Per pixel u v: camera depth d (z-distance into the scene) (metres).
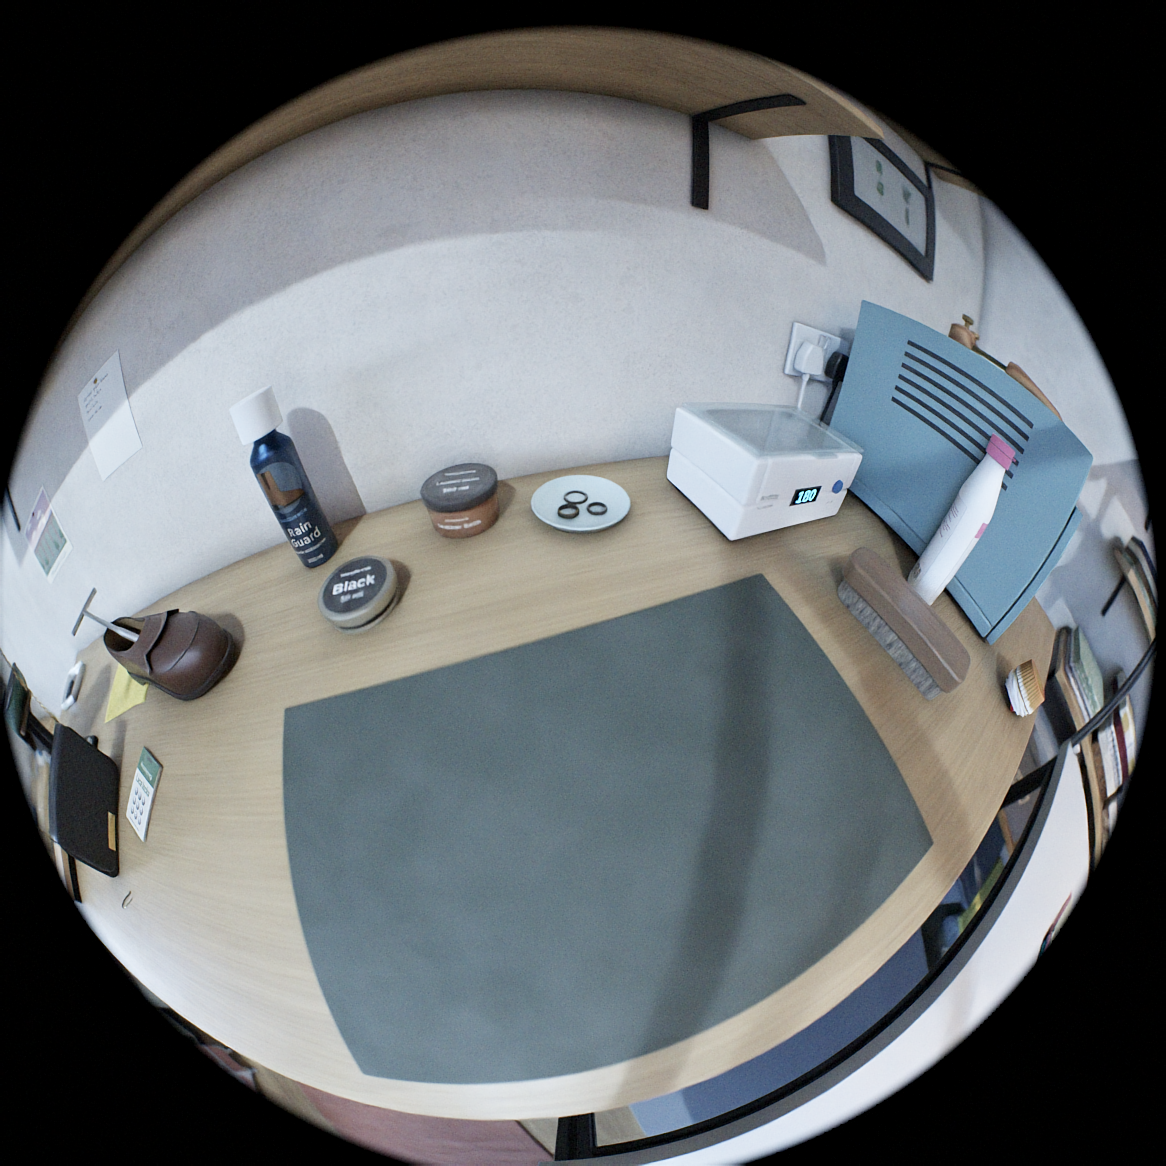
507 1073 0.073
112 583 0.235
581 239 0.234
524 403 0.367
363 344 0.255
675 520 0.373
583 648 0.268
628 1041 0.093
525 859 0.174
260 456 0.227
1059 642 0.314
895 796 0.173
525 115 0.094
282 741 0.210
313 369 0.249
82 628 0.210
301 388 0.257
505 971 0.127
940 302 0.274
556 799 0.198
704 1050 0.082
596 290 0.284
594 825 0.187
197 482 0.256
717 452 0.313
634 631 0.278
